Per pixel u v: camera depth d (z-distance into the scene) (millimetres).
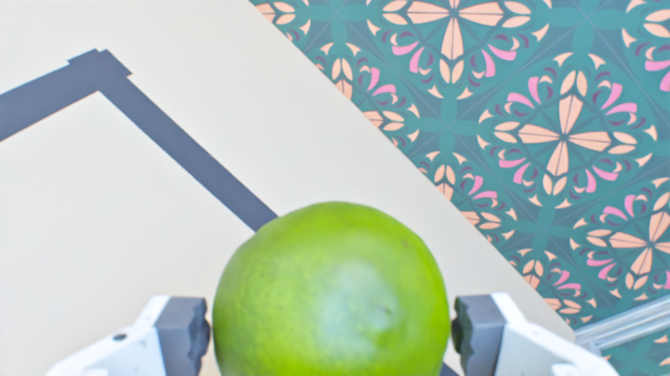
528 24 435
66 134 292
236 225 347
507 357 106
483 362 110
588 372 86
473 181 558
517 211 558
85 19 354
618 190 493
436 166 566
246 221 355
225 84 425
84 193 280
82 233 266
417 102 528
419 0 462
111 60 350
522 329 103
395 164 548
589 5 404
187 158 350
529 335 100
